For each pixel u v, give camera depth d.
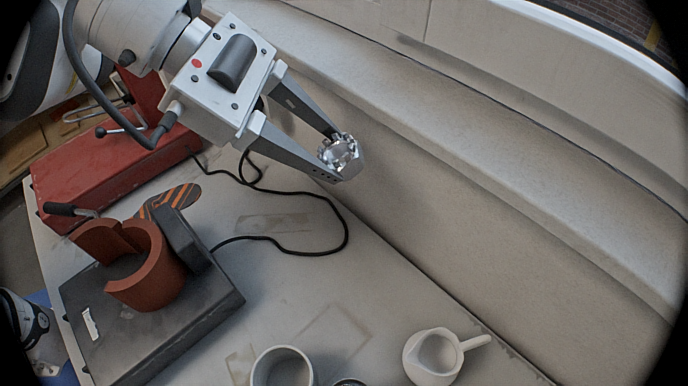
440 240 0.503
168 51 0.237
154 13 0.206
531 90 0.292
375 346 0.492
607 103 0.244
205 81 0.239
